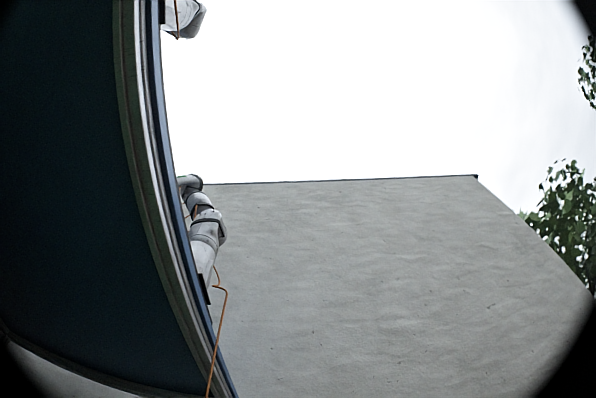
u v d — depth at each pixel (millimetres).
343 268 1707
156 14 405
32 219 533
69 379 835
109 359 745
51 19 369
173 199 509
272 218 2278
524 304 1163
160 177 479
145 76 413
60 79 417
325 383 1002
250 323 1339
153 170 451
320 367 1084
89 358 765
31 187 500
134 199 506
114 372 785
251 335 1267
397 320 1290
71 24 379
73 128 453
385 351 1125
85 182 494
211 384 685
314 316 1373
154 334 658
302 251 1885
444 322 1217
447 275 1536
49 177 490
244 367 1091
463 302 1313
